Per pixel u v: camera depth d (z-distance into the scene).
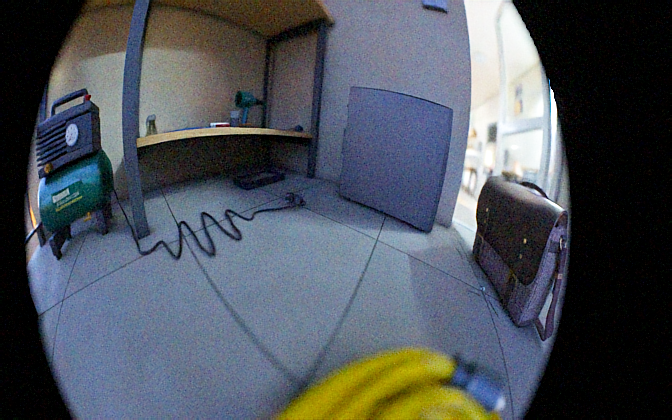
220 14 0.567
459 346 0.154
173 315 0.188
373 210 0.655
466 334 0.167
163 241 0.317
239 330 0.201
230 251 0.344
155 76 0.468
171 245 0.322
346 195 0.705
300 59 0.910
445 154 0.404
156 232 0.352
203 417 0.100
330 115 0.903
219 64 0.736
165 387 0.106
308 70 0.902
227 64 0.777
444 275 0.316
